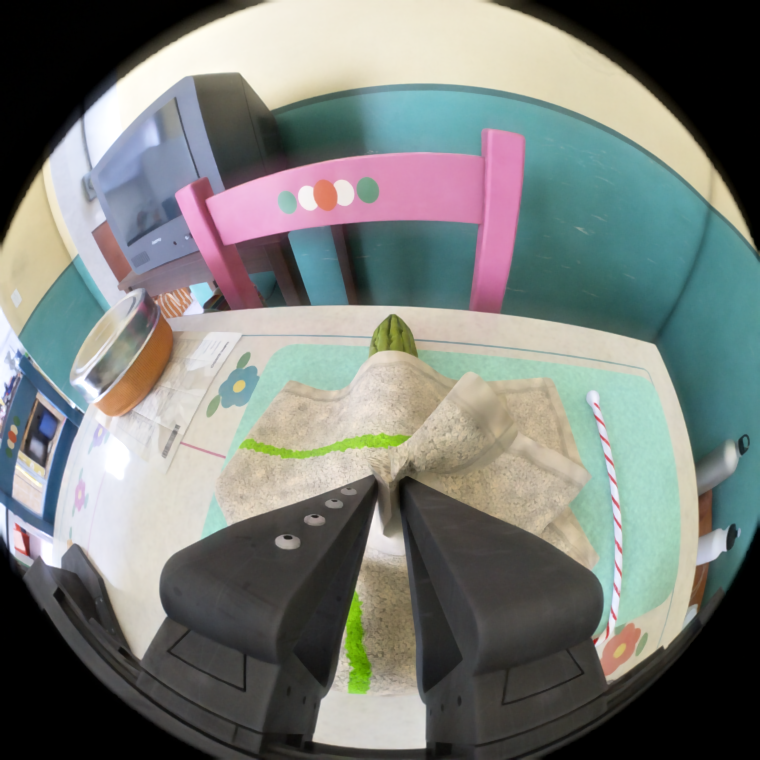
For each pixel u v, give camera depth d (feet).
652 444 0.452
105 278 3.162
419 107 1.144
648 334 2.131
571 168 1.186
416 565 0.204
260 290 2.970
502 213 0.620
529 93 0.764
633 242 1.418
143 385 0.717
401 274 2.530
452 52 0.623
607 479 0.444
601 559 0.347
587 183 1.224
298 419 0.592
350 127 1.358
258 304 1.198
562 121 0.860
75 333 2.947
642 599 0.236
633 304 1.940
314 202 0.719
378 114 1.241
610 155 0.882
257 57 0.623
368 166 0.601
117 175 0.592
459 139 1.319
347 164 0.600
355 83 0.997
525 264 2.102
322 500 0.203
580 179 1.228
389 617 0.250
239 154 0.840
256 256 1.328
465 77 0.820
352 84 1.006
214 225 0.790
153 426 0.691
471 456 0.282
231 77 0.450
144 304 0.681
